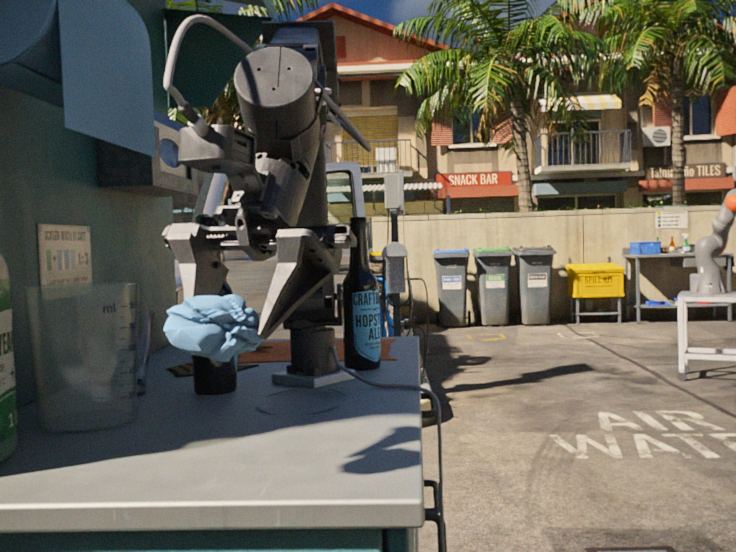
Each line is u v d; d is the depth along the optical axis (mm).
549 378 5921
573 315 9966
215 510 540
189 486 577
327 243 572
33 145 947
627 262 9935
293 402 875
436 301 10193
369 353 1080
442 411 4872
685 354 5647
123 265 1223
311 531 549
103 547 559
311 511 536
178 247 597
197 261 598
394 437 703
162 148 1220
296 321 983
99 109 744
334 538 548
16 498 564
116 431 762
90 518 546
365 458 637
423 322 10216
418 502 531
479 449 3957
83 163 1087
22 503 552
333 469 608
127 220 1245
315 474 596
